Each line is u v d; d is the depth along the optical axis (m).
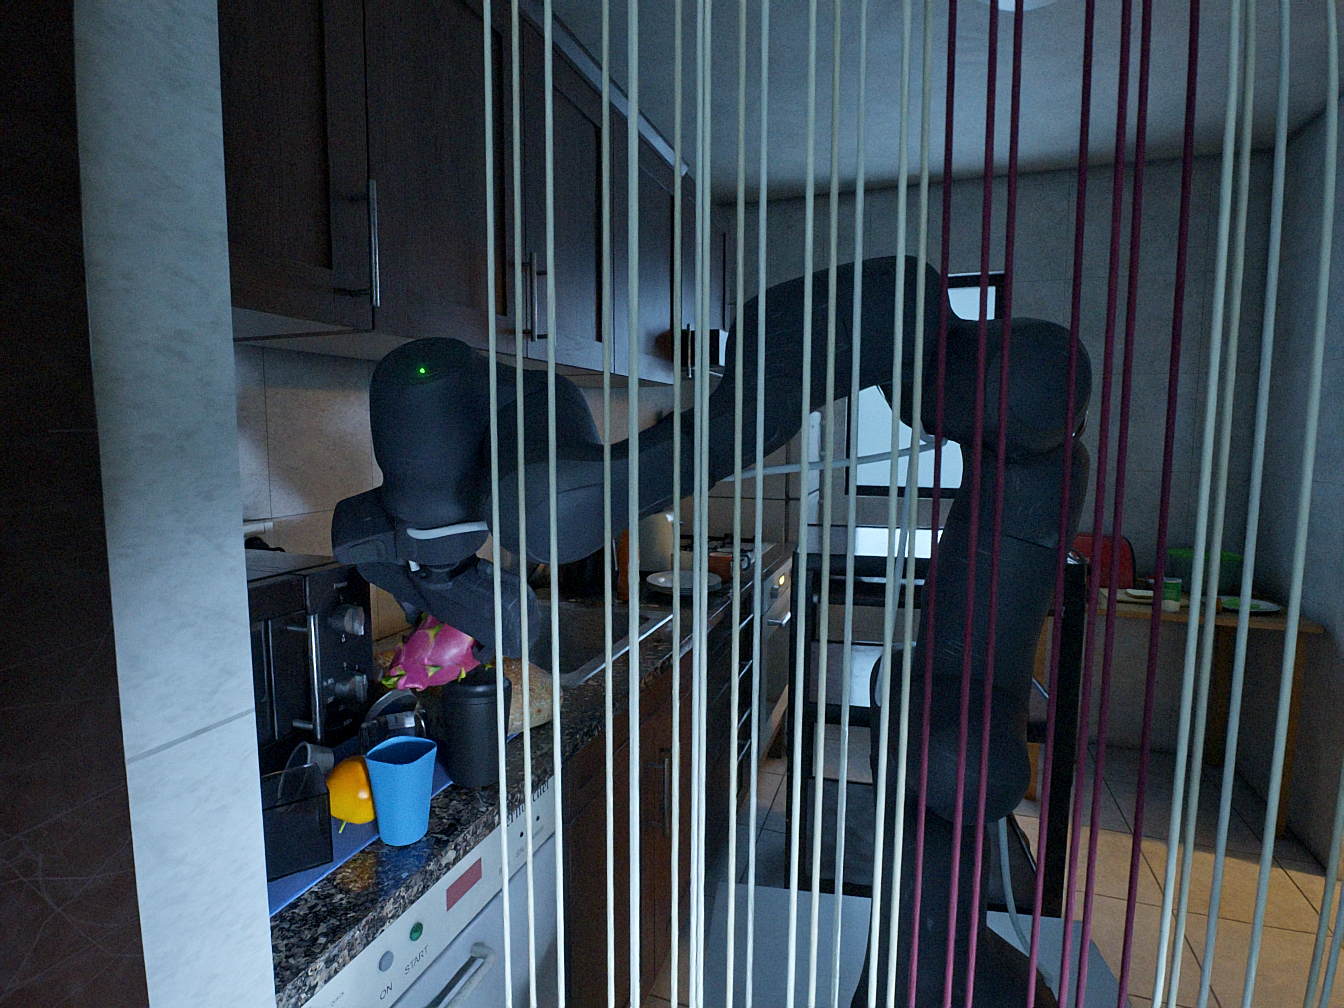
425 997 0.790
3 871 0.253
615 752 1.268
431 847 0.742
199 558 0.352
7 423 0.250
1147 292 2.791
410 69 1.059
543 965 1.050
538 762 0.937
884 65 2.052
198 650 0.353
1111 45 1.923
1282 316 2.539
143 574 0.326
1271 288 0.238
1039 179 2.887
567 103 1.519
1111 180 2.797
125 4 0.306
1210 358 0.234
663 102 2.299
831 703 1.741
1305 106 2.240
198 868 0.357
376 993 0.708
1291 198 2.489
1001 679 0.593
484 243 1.258
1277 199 0.235
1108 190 2.804
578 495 0.483
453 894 0.823
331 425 1.352
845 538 1.975
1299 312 2.420
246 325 0.949
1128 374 0.249
